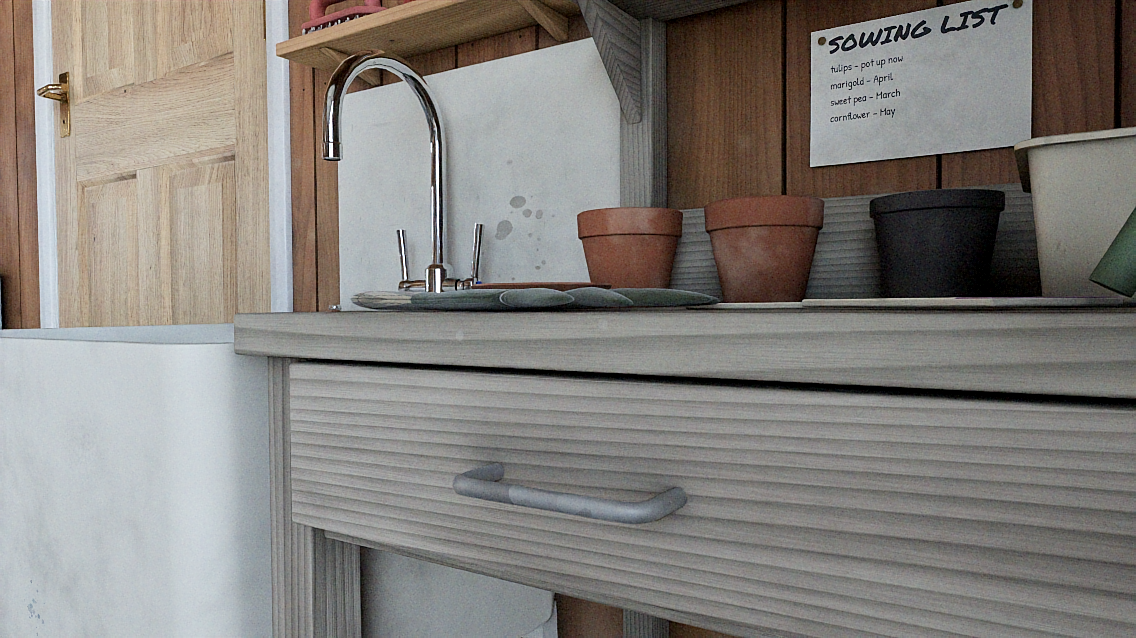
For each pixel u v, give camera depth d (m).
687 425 0.333
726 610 0.325
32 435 0.628
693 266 0.862
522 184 1.076
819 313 0.300
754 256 0.686
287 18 1.355
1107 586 0.252
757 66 0.893
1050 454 0.259
